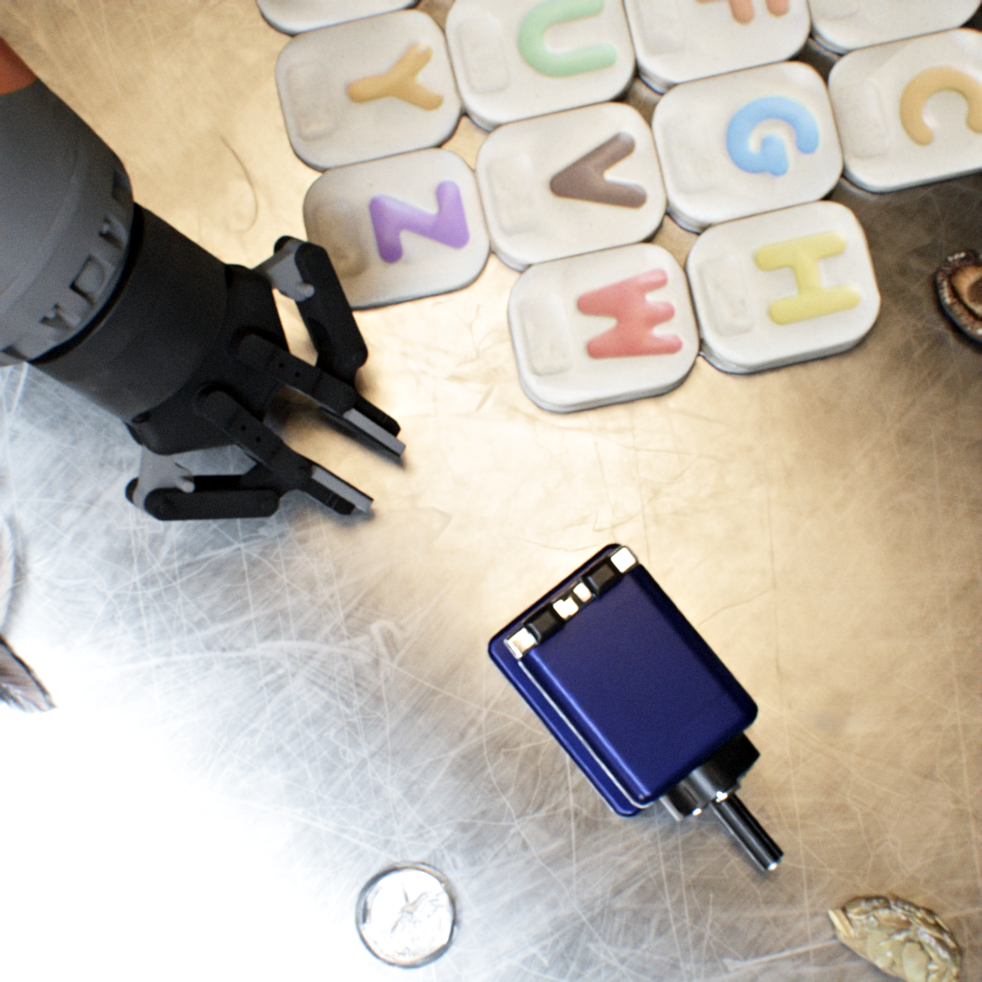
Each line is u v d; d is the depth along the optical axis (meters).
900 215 0.887
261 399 0.798
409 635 0.874
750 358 0.862
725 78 0.875
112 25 0.904
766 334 0.863
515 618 0.860
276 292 0.890
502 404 0.883
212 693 0.873
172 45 0.902
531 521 0.877
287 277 0.796
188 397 0.777
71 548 0.881
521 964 0.859
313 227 0.883
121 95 0.901
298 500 0.881
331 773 0.868
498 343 0.886
